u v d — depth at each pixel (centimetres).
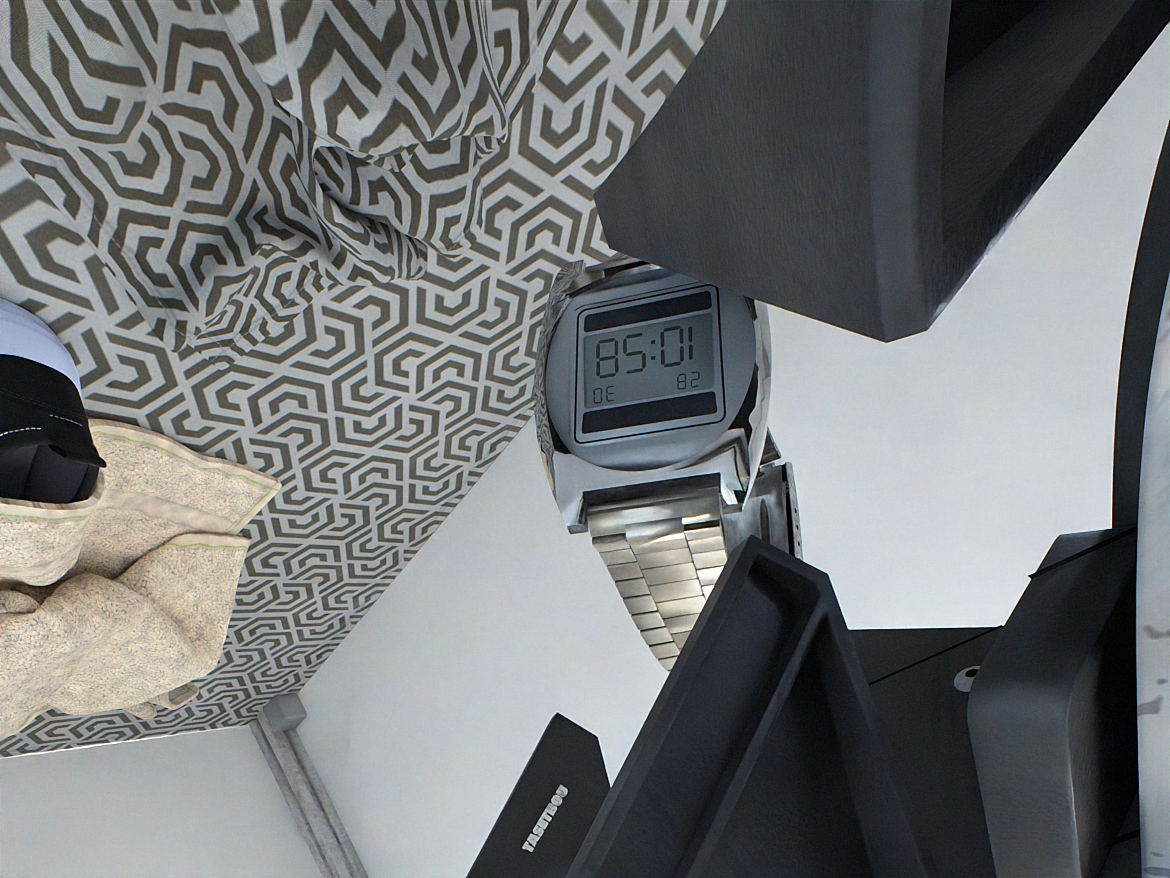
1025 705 6.5
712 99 6.9
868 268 5.4
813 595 9.9
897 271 5.2
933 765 13.4
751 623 9.9
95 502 40.6
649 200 9.6
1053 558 7.3
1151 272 6.4
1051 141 5.9
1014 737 6.7
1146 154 39.6
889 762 9.4
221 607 59.1
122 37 31.4
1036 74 6.3
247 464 51.6
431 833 78.1
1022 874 7.8
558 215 45.5
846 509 48.9
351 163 36.0
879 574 48.6
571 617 62.6
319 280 41.9
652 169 9.1
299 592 68.1
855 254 5.5
